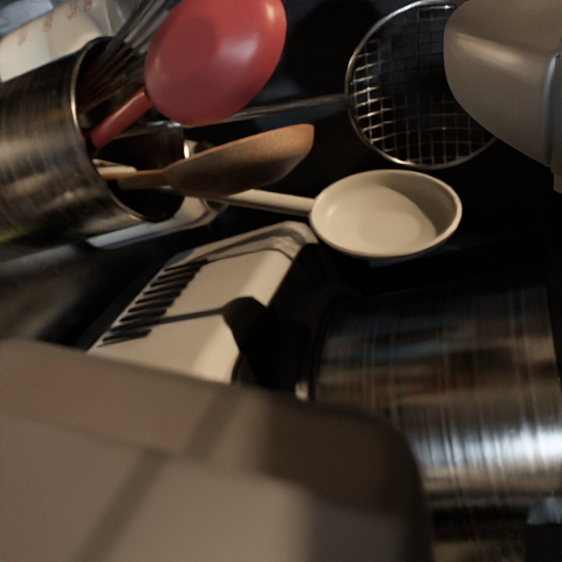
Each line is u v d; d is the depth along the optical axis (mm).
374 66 562
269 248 531
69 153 358
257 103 606
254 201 398
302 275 529
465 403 401
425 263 624
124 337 481
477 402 398
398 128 578
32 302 522
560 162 113
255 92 293
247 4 280
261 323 459
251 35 280
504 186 572
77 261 574
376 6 541
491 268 607
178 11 299
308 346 458
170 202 427
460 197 587
